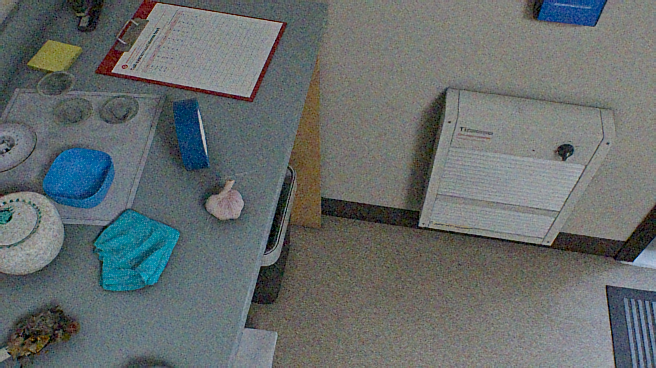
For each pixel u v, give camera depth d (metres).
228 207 0.910
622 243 1.850
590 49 1.286
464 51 1.352
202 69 1.131
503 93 1.435
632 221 1.755
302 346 1.744
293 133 1.053
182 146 0.910
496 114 1.399
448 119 1.404
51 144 1.027
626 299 1.827
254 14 1.236
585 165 1.460
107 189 0.943
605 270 1.896
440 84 1.447
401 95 1.500
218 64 1.139
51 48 1.158
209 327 0.835
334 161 1.769
